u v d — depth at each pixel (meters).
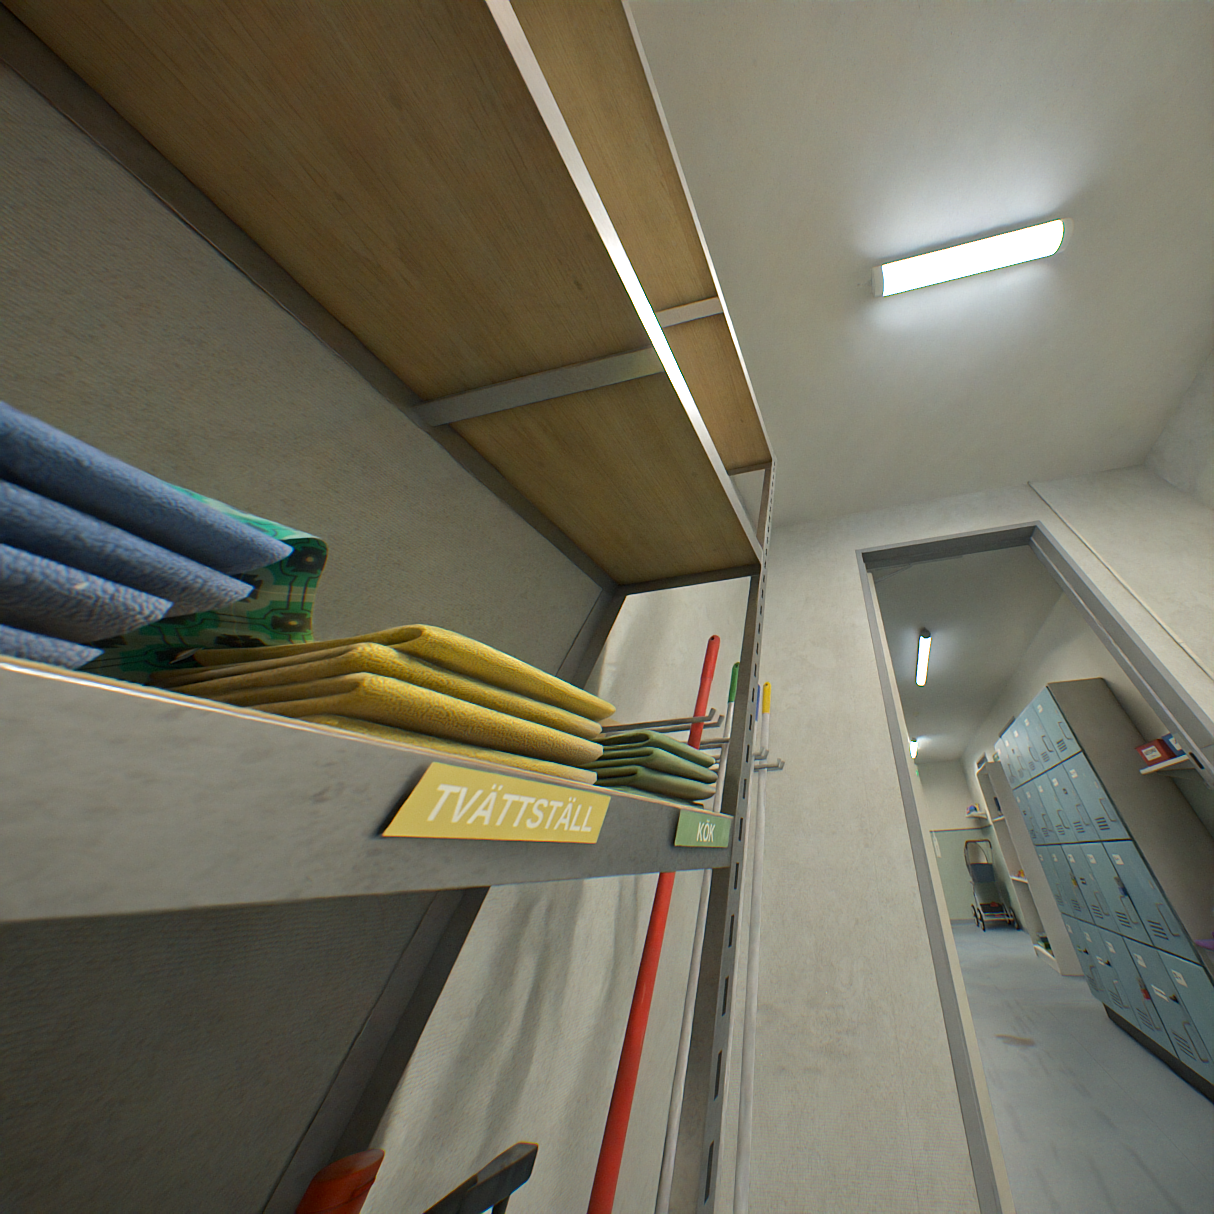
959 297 1.214
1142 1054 1.996
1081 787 2.174
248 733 0.096
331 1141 0.289
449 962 0.362
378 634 0.169
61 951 0.211
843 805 0.988
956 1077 0.648
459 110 0.278
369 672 0.150
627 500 0.580
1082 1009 2.576
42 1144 0.199
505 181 0.308
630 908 0.643
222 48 0.253
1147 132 0.949
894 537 1.753
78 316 0.248
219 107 0.272
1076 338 1.328
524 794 0.162
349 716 0.143
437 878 0.130
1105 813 1.973
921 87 0.877
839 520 1.943
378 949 0.335
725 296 1.184
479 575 0.483
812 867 0.905
